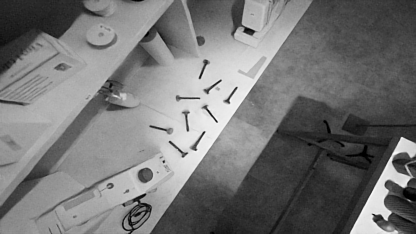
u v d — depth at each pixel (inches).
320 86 59.98
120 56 14.36
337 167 55.45
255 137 57.40
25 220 18.74
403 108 58.29
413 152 18.31
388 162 18.19
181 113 29.70
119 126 29.48
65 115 13.36
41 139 13.07
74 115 13.95
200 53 31.49
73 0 15.05
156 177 21.79
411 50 61.69
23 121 11.29
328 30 63.45
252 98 59.62
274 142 57.05
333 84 60.03
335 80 60.26
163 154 28.60
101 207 16.98
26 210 19.75
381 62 61.11
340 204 53.62
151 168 22.04
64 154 27.88
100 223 25.94
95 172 28.28
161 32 27.82
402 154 18.29
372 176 18.74
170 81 30.69
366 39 62.64
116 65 14.59
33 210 20.16
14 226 17.73
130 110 29.92
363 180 19.80
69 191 25.41
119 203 16.96
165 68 31.11
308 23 64.04
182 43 28.13
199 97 29.49
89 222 22.53
